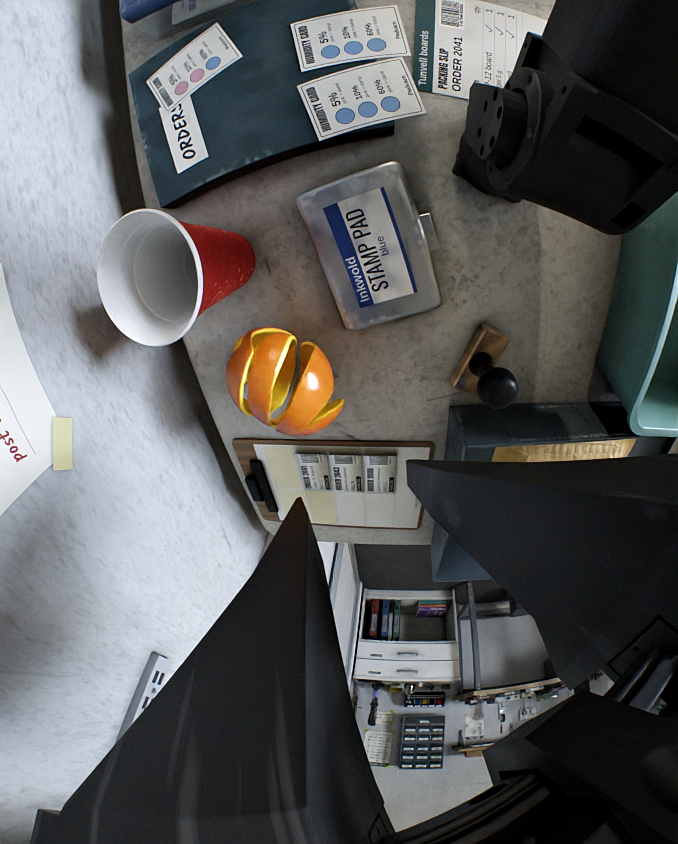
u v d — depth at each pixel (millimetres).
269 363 192
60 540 150
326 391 208
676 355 168
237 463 360
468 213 165
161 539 263
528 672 1526
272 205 183
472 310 209
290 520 65
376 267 187
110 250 121
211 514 359
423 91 113
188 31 78
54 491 152
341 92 111
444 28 71
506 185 79
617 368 166
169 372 289
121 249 127
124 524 218
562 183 63
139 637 203
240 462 353
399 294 196
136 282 152
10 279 105
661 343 111
